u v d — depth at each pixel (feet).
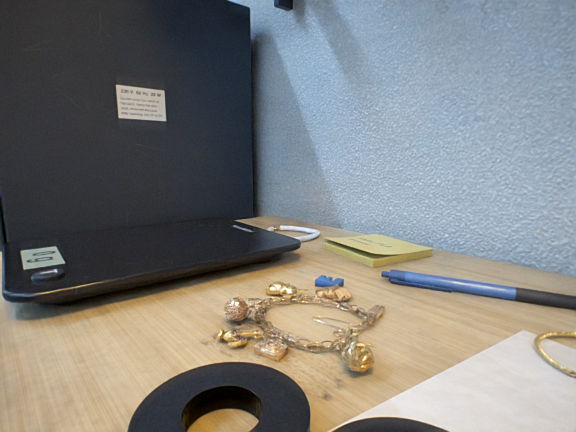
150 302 0.768
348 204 1.616
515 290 0.782
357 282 0.894
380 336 0.629
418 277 0.862
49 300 0.716
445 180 1.269
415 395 0.474
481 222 1.195
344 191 1.625
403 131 1.369
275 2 1.651
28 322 0.675
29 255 0.902
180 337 0.622
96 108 1.443
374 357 0.518
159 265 0.830
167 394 0.425
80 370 0.527
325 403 0.459
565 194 1.016
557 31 0.986
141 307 0.743
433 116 1.274
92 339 0.614
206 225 1.298
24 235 1.350
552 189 1.037
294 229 1.478
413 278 0.865
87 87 1.413
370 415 0.437
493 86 1.120
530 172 1.073
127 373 0.520
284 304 0.752
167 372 0.522
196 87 1.703
